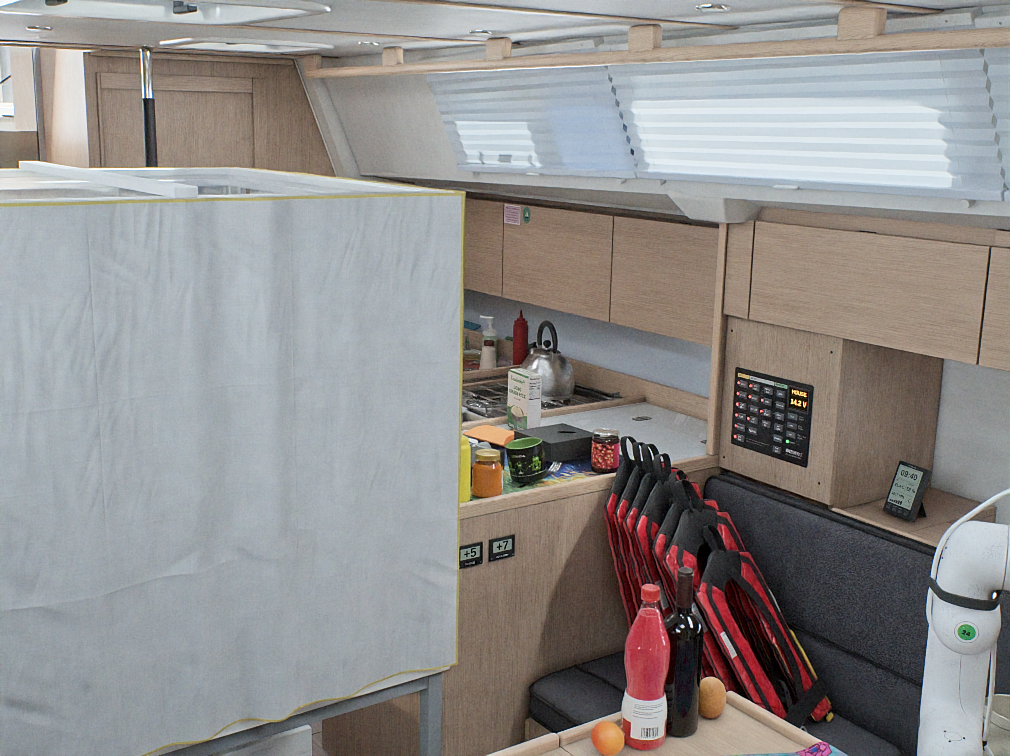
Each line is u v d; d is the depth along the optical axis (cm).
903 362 285.3
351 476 193.1
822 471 279.9
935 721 153.6
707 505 276.5
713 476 303.8
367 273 188.6
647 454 278.3
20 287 157.2
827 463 278.3
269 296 177.9
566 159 323.6
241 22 249.3
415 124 390.4
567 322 419.1
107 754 175.7
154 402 172.0
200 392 175.1
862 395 278.6
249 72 422.5
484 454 273.4
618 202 357.1
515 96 328.0
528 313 438.4
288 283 180.8
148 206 166.0
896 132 225.0
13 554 163.9
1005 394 281.9
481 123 351.9
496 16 236.3
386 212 188.8
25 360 159.3
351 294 186.9
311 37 311.1
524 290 408.4
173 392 173.1
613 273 367.6
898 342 255.9
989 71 201.7
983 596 141.3
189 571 179.3
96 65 392.1
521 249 407.2
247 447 181.9
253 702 191.8
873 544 262.1
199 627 181.6
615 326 397.2
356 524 195.7
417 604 207.8
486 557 270.4
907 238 251.1
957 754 146.1
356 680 201.6
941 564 143.7
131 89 400.2
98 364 165.0
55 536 165.9
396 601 205.6
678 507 267.7
